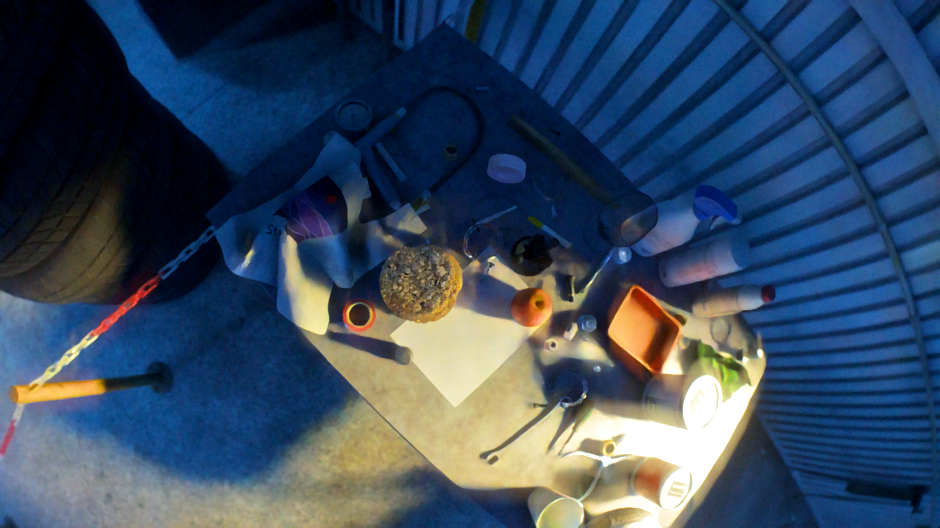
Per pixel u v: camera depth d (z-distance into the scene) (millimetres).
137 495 1173
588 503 524
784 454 1092
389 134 732
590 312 632
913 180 277
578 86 1134
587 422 572
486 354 614
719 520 1063
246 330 1407
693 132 855
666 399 509
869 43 274
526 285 648
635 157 1119
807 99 464
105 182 753
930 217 241
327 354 615
